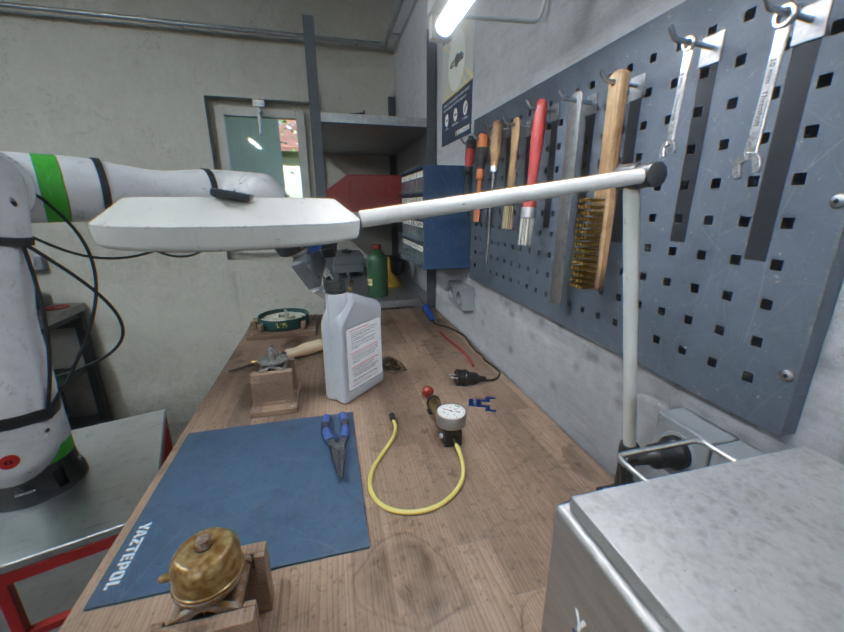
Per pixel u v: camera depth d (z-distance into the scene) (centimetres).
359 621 38.8
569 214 59.8
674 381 46.8
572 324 66.1
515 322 91.2
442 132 135.1
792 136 33.3
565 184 34.2
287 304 233.2
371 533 49.1
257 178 82.0
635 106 49.6
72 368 62.5
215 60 191.5
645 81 47.8
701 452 41.7
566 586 20.7
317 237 24.3
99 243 22.6
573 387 70.4
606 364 61.3
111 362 216.9
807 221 32.7
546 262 72.6
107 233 21.5
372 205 160.3
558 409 75.8
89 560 144.4
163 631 30.1
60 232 194.4
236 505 53.3
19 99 176.8
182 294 216.8
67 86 179.8
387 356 106.3
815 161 31.9
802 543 17.8
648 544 17.7
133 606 40.2
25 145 181.7
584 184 34.5
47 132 182.5
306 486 56.9
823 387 34.0
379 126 139.3
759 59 35.3
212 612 33.1
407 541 48.0
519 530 49.6
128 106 187.7
